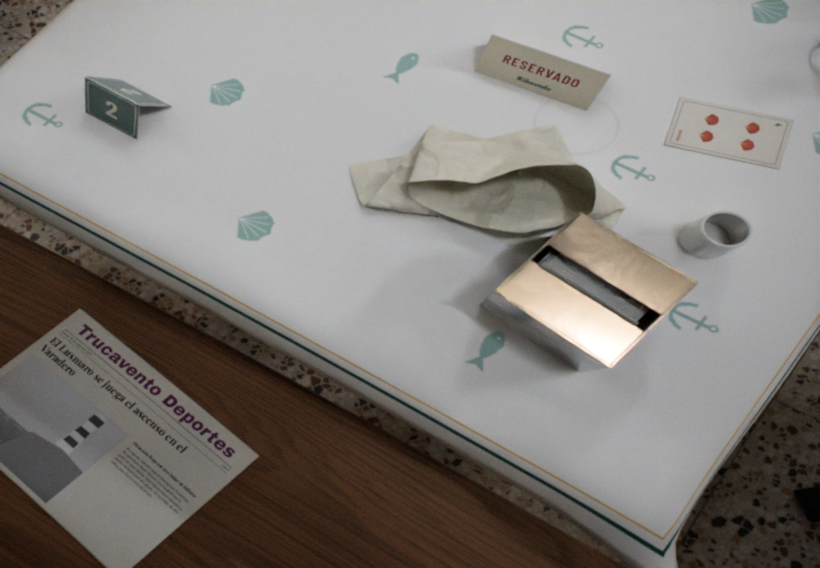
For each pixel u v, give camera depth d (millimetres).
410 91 861
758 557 1367
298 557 982
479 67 859
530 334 747
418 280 794
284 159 841
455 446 774
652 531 717
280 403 1039
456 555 976
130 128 845
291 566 979
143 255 819
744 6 879
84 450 1026
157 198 830
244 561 983
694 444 734
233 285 796
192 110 863
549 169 821
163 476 1012
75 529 996
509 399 752
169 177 839
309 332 780
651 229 803
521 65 837
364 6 897
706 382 751
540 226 756
